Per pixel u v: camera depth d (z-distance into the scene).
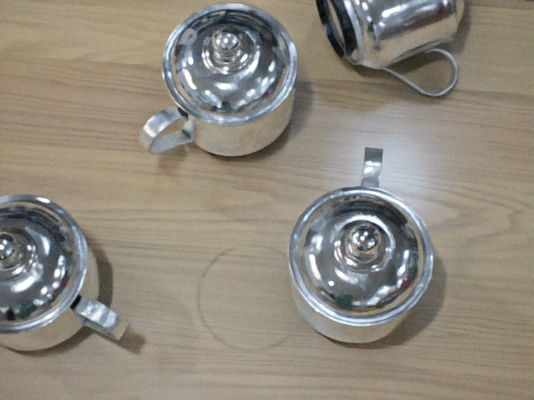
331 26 0.782
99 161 0.761
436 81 0.779
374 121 0.769
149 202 0.750
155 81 0.782
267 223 0.744
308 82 0.780
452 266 0.731
